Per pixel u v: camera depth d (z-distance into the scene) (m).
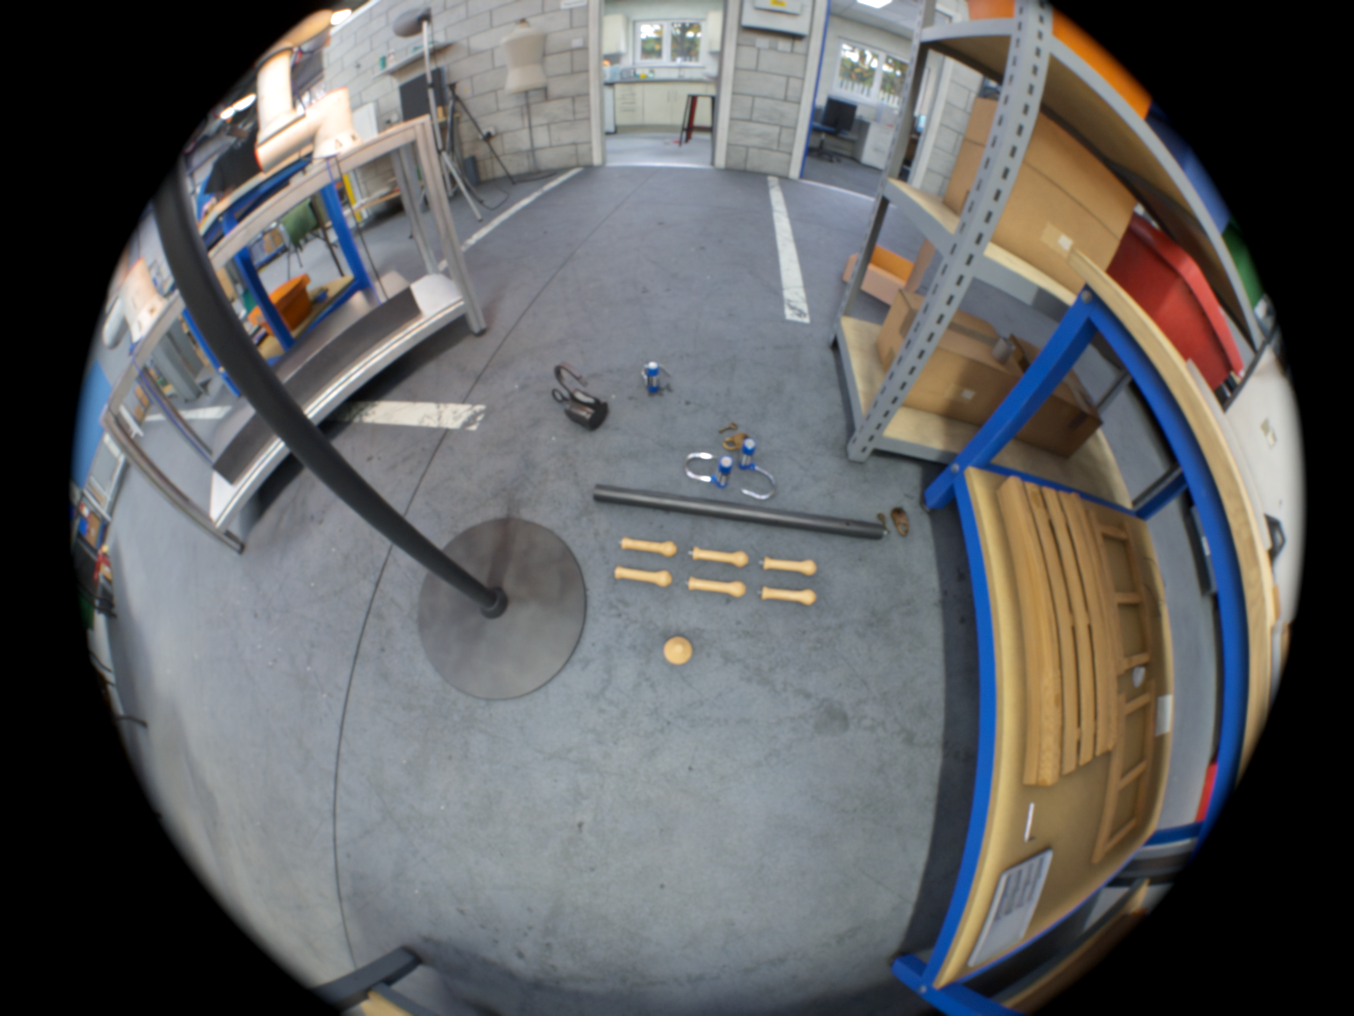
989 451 0.548
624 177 1.978
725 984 0.271
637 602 0.636
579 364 0.922
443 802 0.426
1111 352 0.361
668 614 0.628
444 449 0.778
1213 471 0.091
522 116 1.774
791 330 1.038
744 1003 0.236
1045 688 0.352
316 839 0.290
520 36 0.940
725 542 0.698
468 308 0.891
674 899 0.381
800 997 0.234
